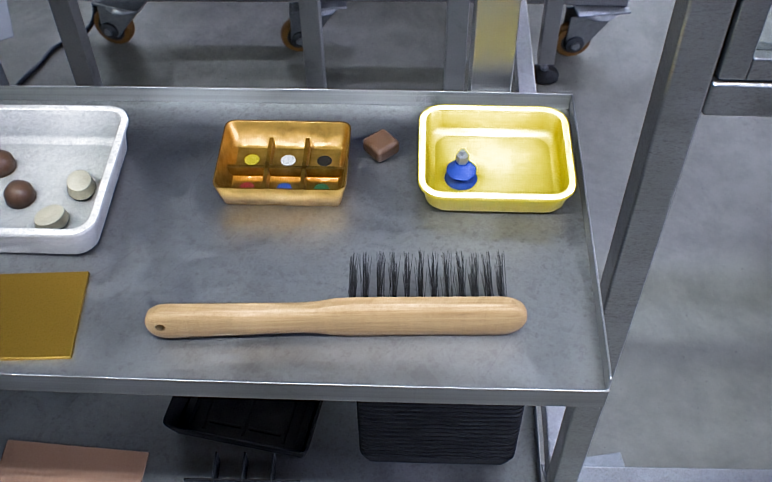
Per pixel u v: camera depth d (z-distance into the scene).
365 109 0.912
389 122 0.899
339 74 2.390
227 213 0.825
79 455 1.086
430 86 2.357
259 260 0.790
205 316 0.714
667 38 0.815
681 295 1.926
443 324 0.724
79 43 1.795
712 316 1.891
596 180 2.141
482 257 0.790
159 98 0.920
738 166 2.167
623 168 2.165
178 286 0.773
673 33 0.796
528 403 0.717
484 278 0.739
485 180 0.843
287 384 0.708
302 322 0.721
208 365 0.723
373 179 0.850
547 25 2.240
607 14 2.288
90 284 0.775
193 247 0.800
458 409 0.965
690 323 1.880
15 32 2.522
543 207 0.810
